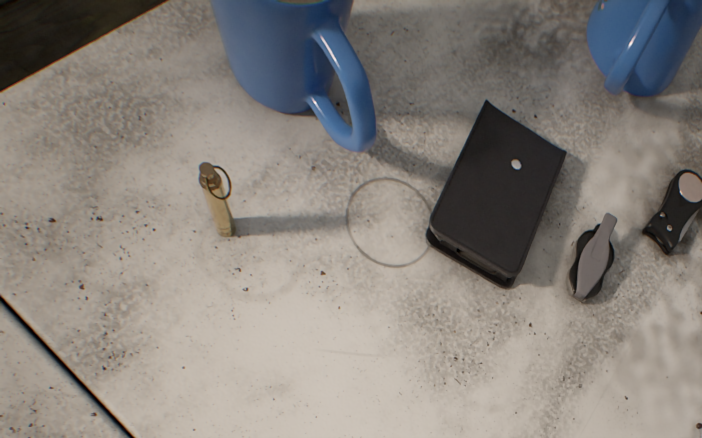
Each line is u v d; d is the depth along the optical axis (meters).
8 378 0.323
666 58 0.478
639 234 0.482
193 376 0.353
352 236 0.403
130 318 0.349
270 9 0.306
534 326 0.434
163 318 0.354
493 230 0.414
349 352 0.386
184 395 0.350
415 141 0.433
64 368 0.337
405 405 0.391
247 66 0.360
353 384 0.383
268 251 0.383
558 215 0.460
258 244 0.381
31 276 0.337
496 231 0.415
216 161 0.384
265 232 0.384
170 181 0.372
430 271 0.416
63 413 0.328
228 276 0.371
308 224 0.395
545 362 0.431
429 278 0.415
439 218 0.402
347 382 0.382
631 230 0.480
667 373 0.463
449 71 0.455
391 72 0.439
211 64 0.396
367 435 0.379
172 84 0.385
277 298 0.378
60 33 1.074
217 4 0.323
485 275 0.425
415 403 0.393
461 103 0.453
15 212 0.341
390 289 0.404
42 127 0.354
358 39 0.435
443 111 0.446
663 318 0.472
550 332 0.437
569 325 0.443
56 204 0.348
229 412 0.356
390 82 0.437
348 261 0.398
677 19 0.447
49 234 0.344
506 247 0.415
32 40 1.056
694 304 0.485
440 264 0.420
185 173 0.376
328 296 0.389
